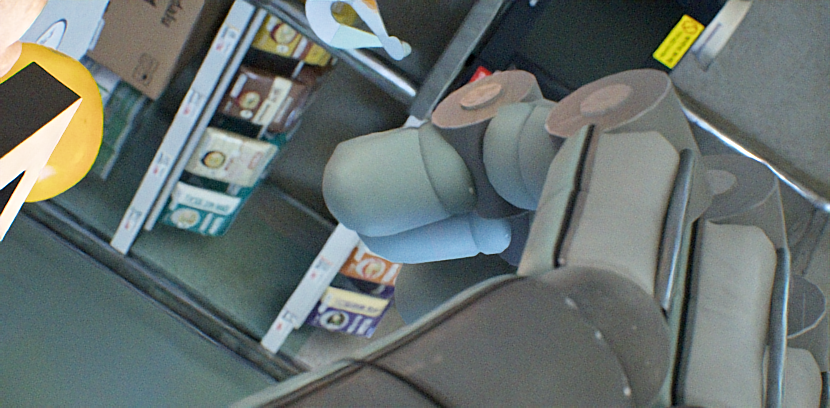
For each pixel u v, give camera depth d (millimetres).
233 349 4258
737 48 3650
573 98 240
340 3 3682
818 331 266
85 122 806
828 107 3650
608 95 236
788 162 3770
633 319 195
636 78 238
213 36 4198
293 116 3812
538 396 186
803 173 3772
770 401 224
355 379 188
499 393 186
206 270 4296
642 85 235
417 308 295
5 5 640
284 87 3727
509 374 186
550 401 187
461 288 292
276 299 4327
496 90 254
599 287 196
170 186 3967
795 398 256
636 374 194
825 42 3561
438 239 278
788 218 3858
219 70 3595
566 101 240
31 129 400
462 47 3223
